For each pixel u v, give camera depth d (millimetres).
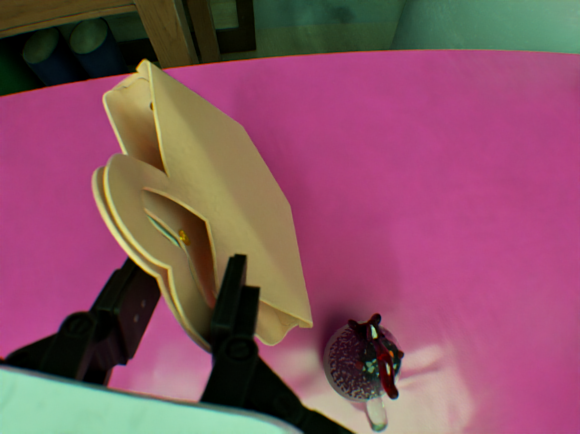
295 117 451
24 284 378
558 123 466
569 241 412
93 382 117
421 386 358
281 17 1408
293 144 440
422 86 473
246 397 102
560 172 441
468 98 471
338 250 401
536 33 550
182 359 361
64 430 70
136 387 350
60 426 70
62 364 98
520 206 424
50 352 101
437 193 426
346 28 1400
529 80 487
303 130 446
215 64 474
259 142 439
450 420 347
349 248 402
